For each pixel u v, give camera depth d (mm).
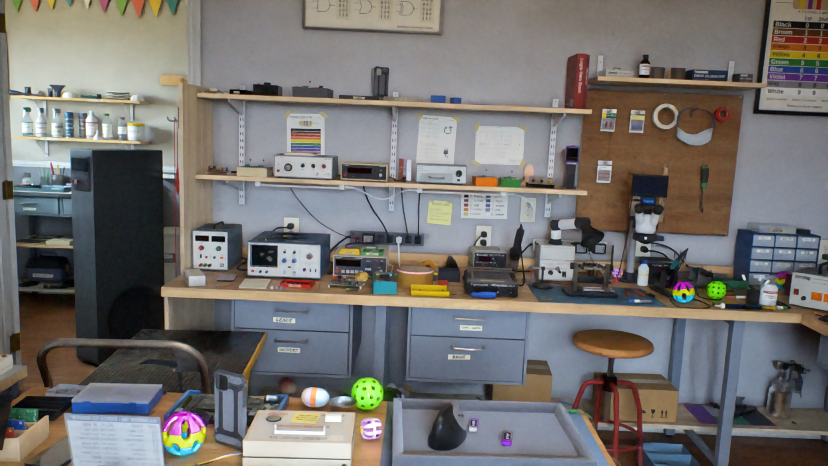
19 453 1337
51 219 5590
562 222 3050
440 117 3266
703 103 3226
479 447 1405
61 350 4326
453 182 3037
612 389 2850
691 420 3237
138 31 5366
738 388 3463
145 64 5403
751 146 3282
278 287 2755
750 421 3249
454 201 3326
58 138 5281
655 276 3128
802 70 3220
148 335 2570
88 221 3935
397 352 3441
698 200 3294
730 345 2775
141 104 5450
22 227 5600
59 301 5461
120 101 5237
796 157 3289
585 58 3003
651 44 3212
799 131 3270
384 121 3270
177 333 2610
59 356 4217
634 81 3013
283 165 2993
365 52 3222
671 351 3397
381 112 3263
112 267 4037
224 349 2448
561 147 3285
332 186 3047
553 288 2956
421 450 1381
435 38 3212
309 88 3002
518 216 3336
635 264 3346
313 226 3346
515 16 3195
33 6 5327
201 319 3180
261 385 3469
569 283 3081
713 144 3254
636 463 3143
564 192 3027
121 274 4091
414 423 1507
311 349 2771
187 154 2909
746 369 3448
